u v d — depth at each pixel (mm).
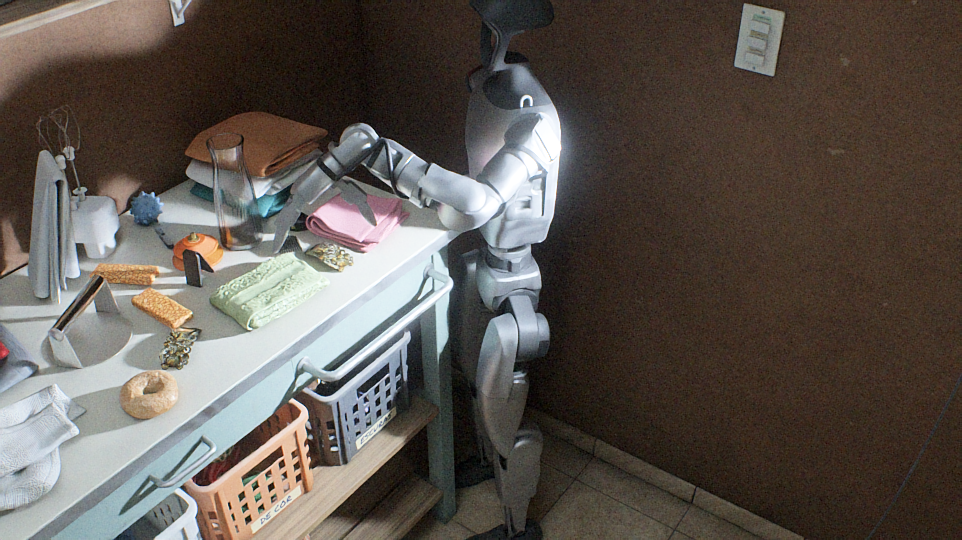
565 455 2268
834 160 1469
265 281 1380
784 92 1465
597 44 1652
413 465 2064
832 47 1373
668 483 2134
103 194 1574
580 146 1801
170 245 1518
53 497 1035
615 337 2011
